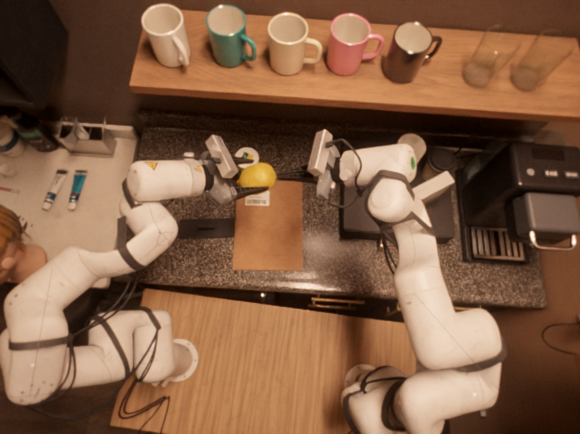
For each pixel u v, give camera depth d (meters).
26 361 0.681
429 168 1.188
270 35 0.797
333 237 1.261
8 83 0.946
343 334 1.305
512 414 1.348
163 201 1.285
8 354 0.742
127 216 0.772
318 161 0.776
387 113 1.266
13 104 0.939
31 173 1.413
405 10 0.904
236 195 0.863
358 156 0.753
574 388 1.079
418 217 0.754
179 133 1.372
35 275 0.732
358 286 1.209
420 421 0.684
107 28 1.007
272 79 0.876
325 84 0.876
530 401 1.259
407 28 0.830
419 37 0.840
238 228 1.257
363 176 0.782
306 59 0.863
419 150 1.164
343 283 1.211
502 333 1.440
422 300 0.668
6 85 0.944
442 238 1.206
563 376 1.123
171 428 1.196
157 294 1.330
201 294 1.605
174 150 1.349
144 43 0.899
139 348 0.979
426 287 0.672
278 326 1.307
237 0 0.906
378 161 0.757
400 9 0.903
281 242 1.246
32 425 1.851
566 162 1.012
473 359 0.653
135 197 0.748
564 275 1.146
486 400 0.697
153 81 0.865
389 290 1.208
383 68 0.884
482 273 1.236
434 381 0.702
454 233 1.198
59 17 0.983
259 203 1.288
